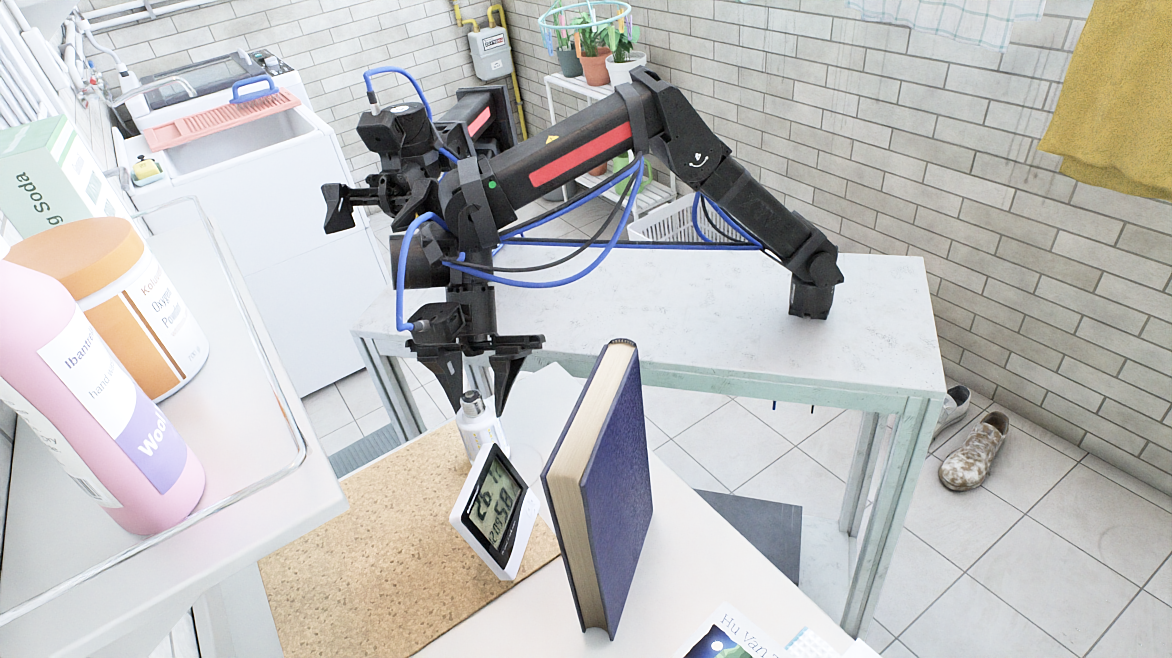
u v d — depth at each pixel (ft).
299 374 7.147
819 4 5.725
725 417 6.338
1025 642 4.377
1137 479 5.209
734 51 6.804
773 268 3.371
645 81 2.183
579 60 8.503
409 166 2.777
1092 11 2.842
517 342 2.379
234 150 7.293
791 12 6.005
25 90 3.813
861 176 6.168
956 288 5.844
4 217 2.255
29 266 1.387
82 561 1.214
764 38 6.400
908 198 5.847
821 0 5.691
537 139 2.231
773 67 6.468
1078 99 3.038
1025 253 5.174
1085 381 5.223
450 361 2.484
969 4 3.986
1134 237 4.479
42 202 1.687
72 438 1.072
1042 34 4.402
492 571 2.193
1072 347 5.190
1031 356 5.523
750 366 2.823
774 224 2.616
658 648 1.932
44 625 1.115
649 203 8.479
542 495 2.433
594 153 2.213
